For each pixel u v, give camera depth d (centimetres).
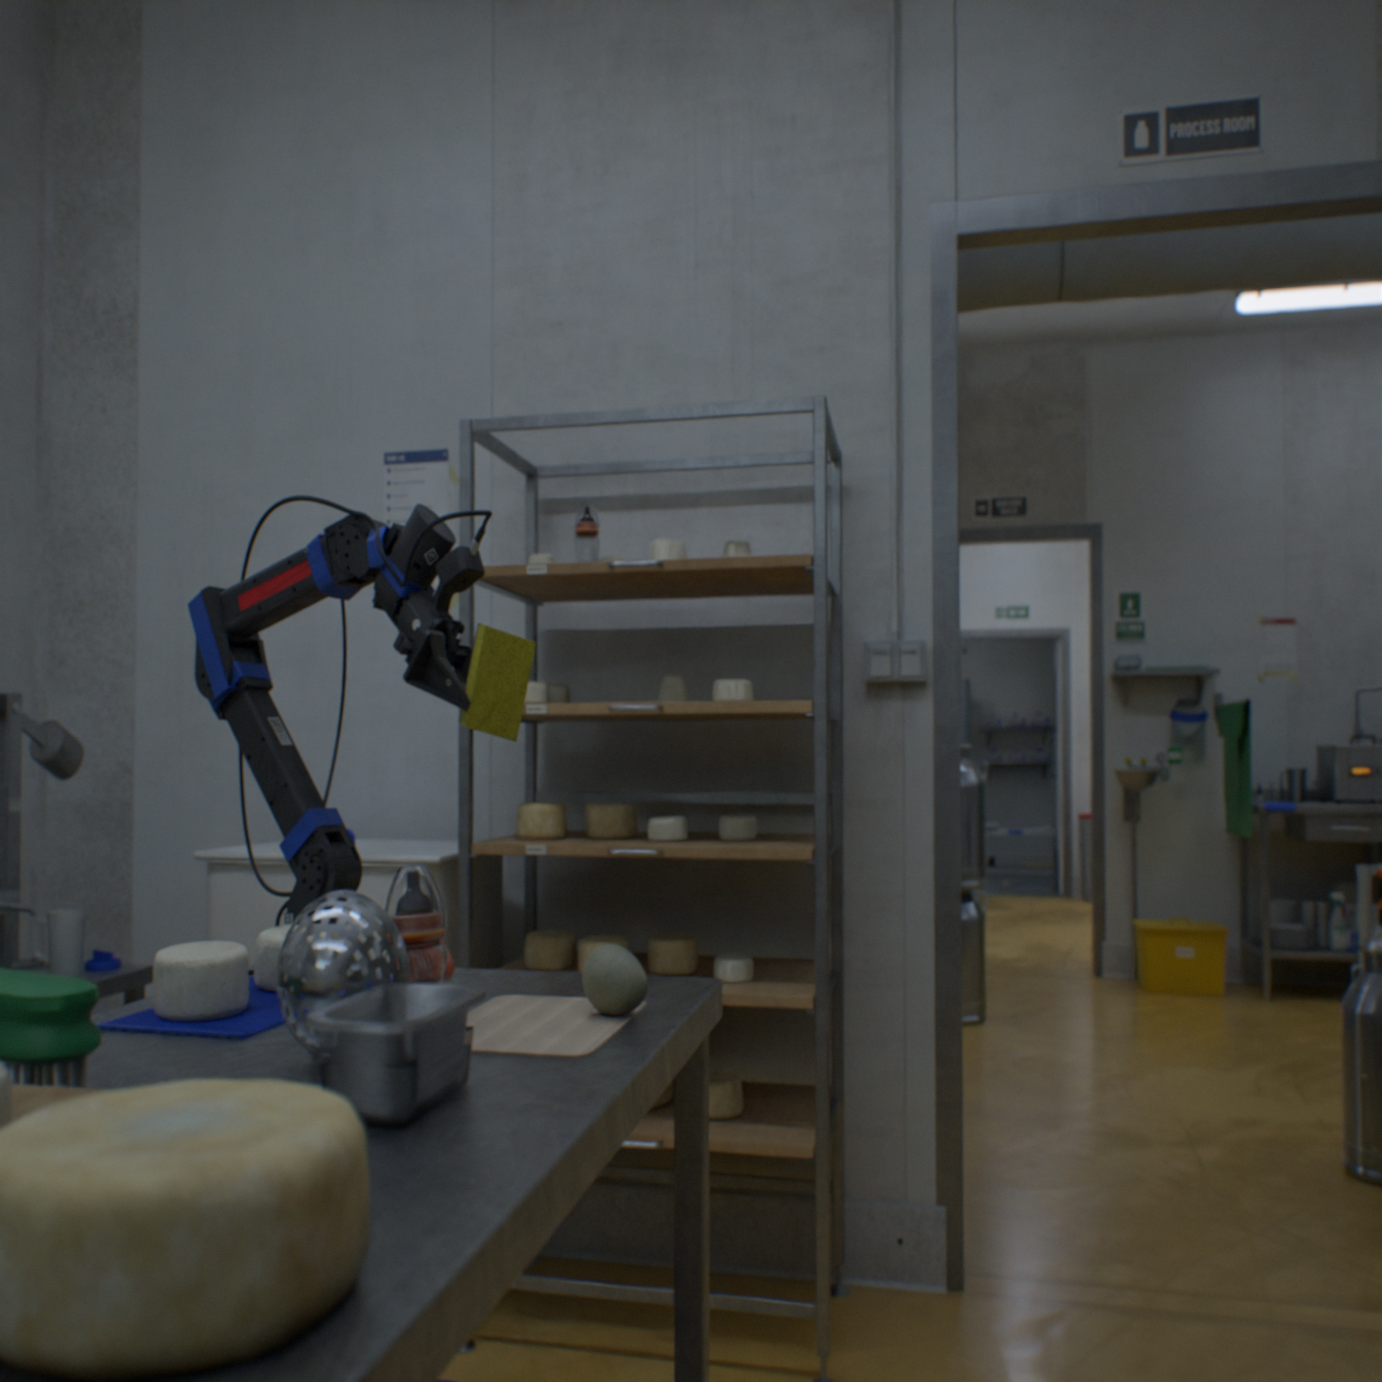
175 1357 56.3
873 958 331.5
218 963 130.9
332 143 373.1
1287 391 769.5
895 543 330.4
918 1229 325.4
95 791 385.7
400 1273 68.1
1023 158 328.0
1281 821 764.2
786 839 305.2
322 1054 111.2
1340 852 756.4
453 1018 102.2
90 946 384.7
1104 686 789.2
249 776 374.0
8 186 379.2
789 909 336.8
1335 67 311.5
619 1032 127.1
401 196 367.6
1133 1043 601.7
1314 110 312.4
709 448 344.9
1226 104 316.7
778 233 342.1
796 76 342.1
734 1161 338.4
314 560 160.4
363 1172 66.2
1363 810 696.2
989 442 808.8
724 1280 330.5
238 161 380.0
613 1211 343.8
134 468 385.5
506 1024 129.6
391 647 364.7
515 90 360.4
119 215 388.9
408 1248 71.5
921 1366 284.1
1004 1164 424.1
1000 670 1488.7
